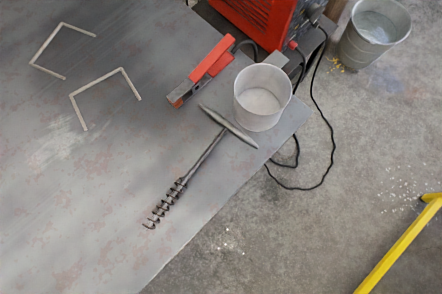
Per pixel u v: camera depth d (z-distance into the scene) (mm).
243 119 480
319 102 1455
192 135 511
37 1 608
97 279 438
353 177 1334
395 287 1188
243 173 489
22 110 528
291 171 1344
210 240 1249
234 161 496
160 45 571
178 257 1228
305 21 919
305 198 1304
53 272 441
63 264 445
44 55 565
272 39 928
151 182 485
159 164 495
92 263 445
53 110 528
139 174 489
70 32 582
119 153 501
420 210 1285
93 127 517
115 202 475
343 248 1236
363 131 1405
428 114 1432
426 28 1595
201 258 1226
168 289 1189
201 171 490
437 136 1395
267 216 1280
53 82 546
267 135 510
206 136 510
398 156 1364
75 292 433
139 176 488
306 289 1187
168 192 479
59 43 574
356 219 1274
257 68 466
